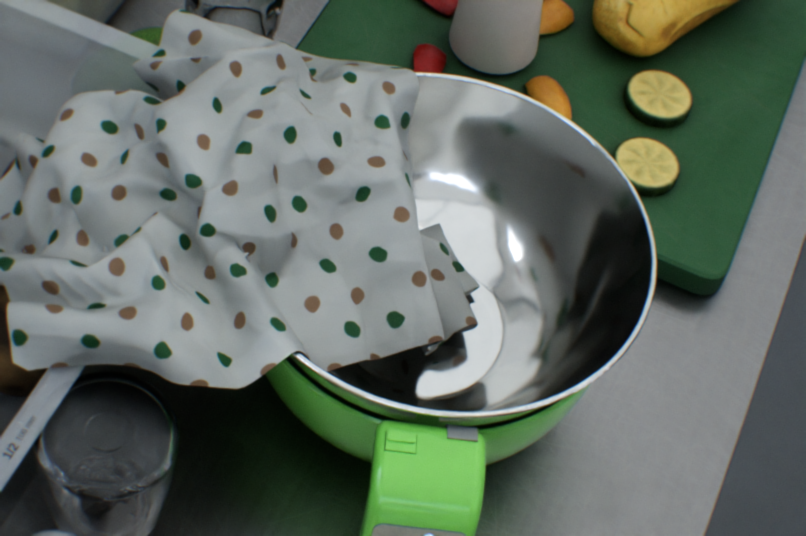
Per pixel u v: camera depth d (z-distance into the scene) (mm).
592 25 1045
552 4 1038
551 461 859
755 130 1006
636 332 775
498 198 890
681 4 1008
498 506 838
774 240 978
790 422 2002
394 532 730
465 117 876
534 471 854
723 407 896
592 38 1037
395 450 725
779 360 2060
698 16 1025
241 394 858
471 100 870
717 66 1038
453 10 1028
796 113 1050
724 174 979
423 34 1017
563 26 1034
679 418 887
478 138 881
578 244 864
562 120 857
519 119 869
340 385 734
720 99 1019
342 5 1024
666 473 864
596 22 1020
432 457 726
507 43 977
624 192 836
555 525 835
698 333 926
